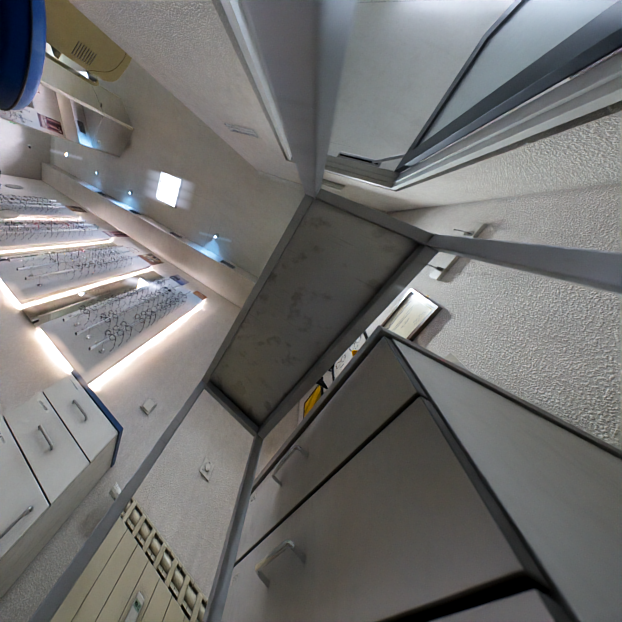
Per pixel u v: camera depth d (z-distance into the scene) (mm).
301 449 499
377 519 260
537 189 693
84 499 973
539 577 143
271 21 59
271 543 458
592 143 441
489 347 625
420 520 217
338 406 472
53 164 5611
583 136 433
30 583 757
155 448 510
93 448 883
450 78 1516
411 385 311
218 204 3288
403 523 231
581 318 473
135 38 717
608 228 504
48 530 789
